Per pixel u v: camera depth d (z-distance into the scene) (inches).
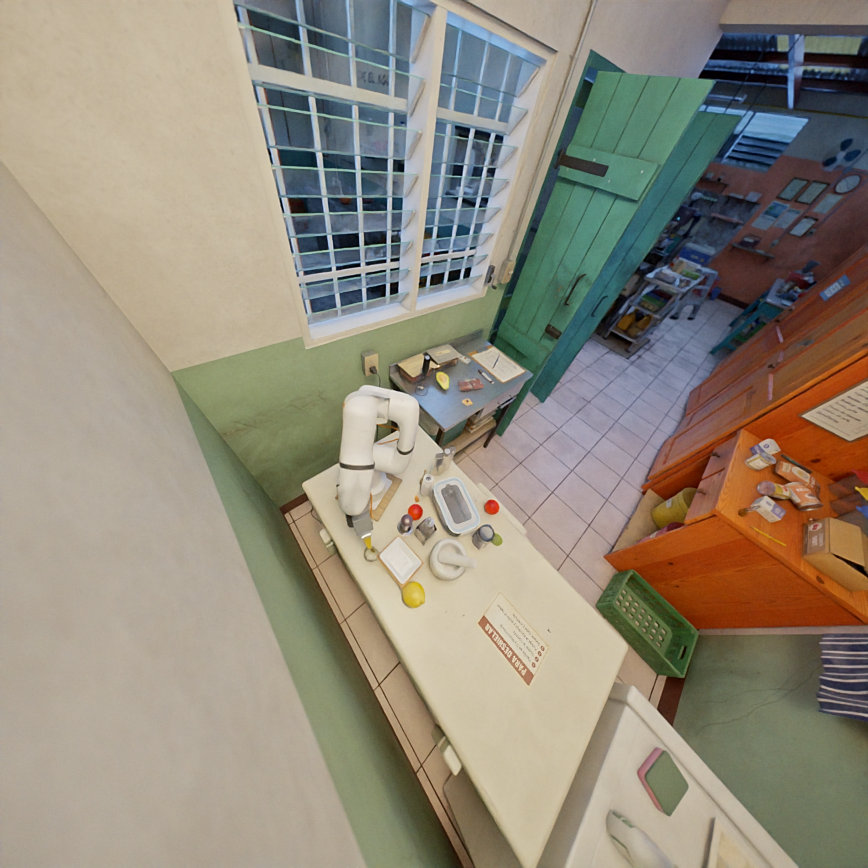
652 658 56.49
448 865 30.06
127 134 19.55
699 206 222.26
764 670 44.81
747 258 215.18
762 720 40.21
